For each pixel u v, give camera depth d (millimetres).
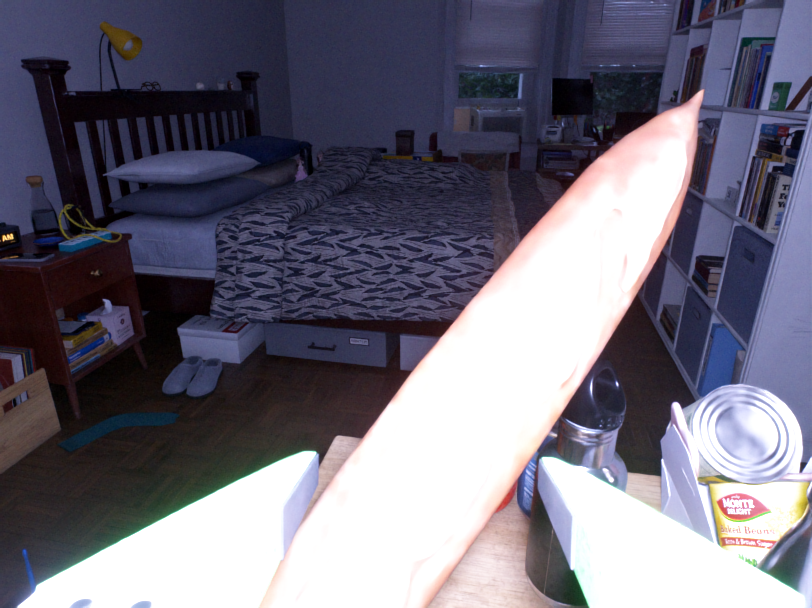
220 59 3467
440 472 178
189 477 1699
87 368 2004
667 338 2589
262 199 2488
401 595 169
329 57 4372
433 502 178
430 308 2069
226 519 142
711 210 2221
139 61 2743
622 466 419
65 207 2047
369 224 2201
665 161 220
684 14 2748
